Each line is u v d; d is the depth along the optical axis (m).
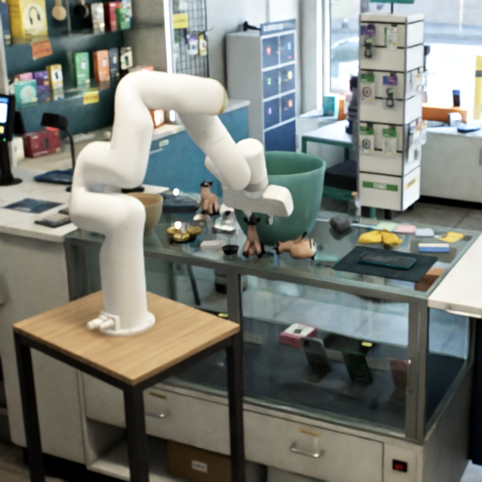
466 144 5.852
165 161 4.466
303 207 2.451
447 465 2.588
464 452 2.798
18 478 2.926
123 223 1.794
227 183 2.118
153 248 2.497
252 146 2.196
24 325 1.905
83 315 1.961
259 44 5.443
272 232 2.454
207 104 1.911
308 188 2.441
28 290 2.705
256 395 2.512
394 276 2.283
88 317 1.951
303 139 5.622
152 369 1.720
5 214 2.761
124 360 1.753
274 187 2.297
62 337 1.850
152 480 2.738
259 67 5.487
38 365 2.778
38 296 2.695
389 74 4.153
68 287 2.637
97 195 1.834
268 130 5.668
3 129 2.951
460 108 6.186
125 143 1.806
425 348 2.207
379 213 5.883
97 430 2.823
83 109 4.326
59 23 4.095
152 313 1.977
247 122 5.355
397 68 4.129
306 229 2.508
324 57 6.637
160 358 1.763
